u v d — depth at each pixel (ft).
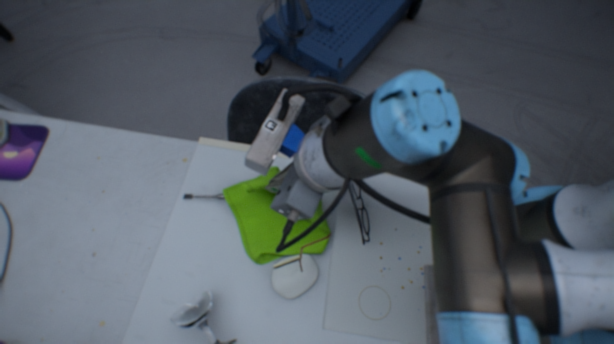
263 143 1.053
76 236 1.948
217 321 1.724
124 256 1.894
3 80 6.077
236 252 1.881
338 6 6.030
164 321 1.726
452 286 0.753
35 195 2.065
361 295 1.774
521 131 5.510
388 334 1.690
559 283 0.658
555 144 5.395
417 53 6.299
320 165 0.988
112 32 6.607
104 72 6.145
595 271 0.660
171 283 1.809
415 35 6.510
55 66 6.219
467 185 0.822
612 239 1.037
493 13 6.770
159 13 6.842
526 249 0.726
